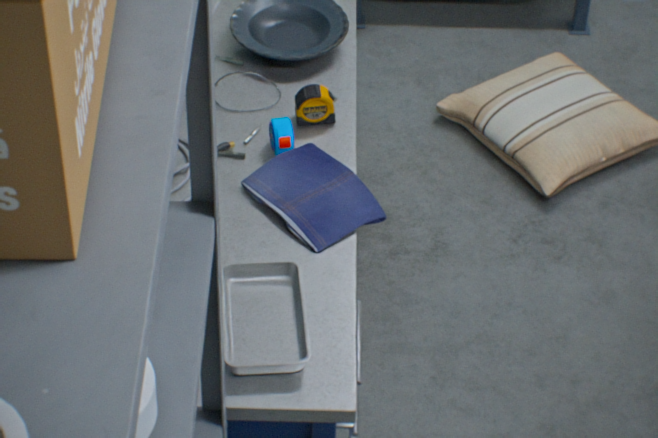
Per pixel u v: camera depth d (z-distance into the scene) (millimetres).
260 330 2396
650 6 4735
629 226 3931
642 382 3511
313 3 3055
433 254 3828
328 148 2761
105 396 1088
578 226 3926
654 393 3486
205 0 1679
